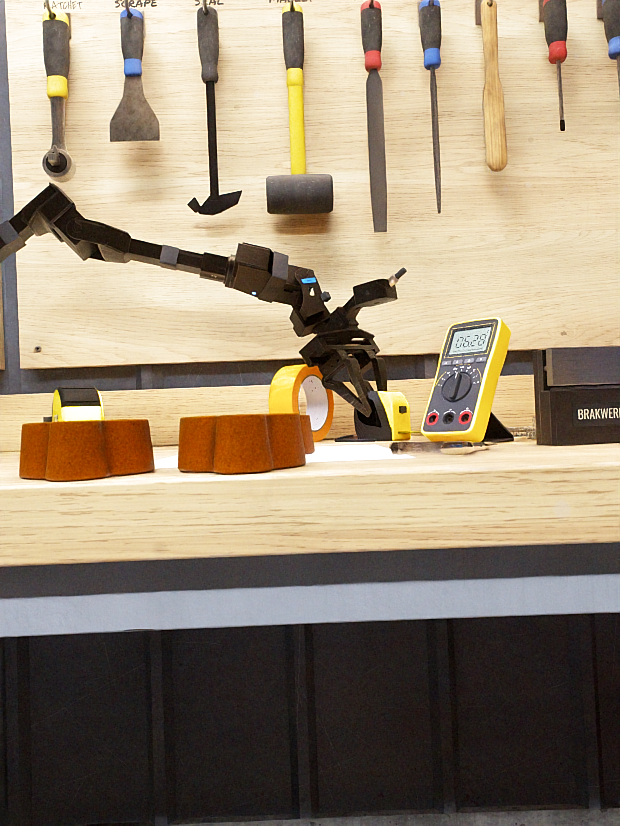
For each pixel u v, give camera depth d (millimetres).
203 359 1113
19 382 1147
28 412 1112
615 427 622
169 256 937
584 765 1133
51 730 1142
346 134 1119
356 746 1144
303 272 977
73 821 1140
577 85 1122
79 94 1118
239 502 392
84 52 1119
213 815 1141
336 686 1145
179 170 1117
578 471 393
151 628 430
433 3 1076
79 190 1116
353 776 1143
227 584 430
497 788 1144
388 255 1116
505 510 393
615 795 1145
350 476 392
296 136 1067
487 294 1116
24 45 1118
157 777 1126
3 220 1138
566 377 609
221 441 411
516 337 1115
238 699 1144
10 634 429
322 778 1143
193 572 430
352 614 431
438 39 1071
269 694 1144
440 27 1074
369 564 431
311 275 974
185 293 1114
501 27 1122
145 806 1141
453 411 727
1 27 1151
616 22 1069
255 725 1144
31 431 434
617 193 1119
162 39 1120
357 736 1144
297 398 953
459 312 1116
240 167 1117
